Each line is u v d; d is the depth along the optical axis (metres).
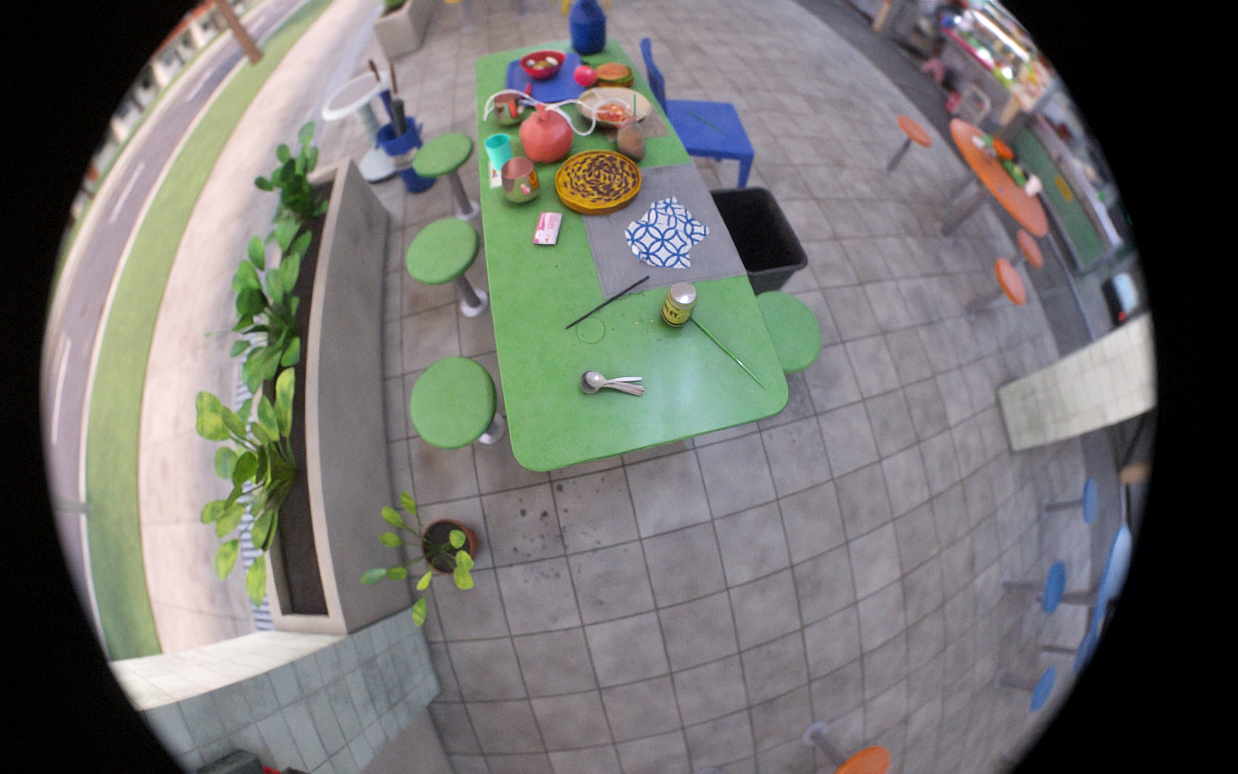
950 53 2.289
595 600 1.413
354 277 1.501
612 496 1.524
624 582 1.431
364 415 1.438
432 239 1.345
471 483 1.543
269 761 0.370
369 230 1.681
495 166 1.027
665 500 1.515
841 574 1.398
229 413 0.830
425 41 2.664
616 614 1.396
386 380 1.669
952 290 1.780
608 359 0.878
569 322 0.903
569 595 1.420
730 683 1.293
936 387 1.613
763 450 1.558
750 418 0.836
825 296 1.752
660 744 1.220
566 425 0.840
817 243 1.841
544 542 1.478
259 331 1.040
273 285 1.144
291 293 1.327
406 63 2.529
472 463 1.565
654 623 1.382
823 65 2.479
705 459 1.555
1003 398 1.540
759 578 1.416
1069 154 1.354
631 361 0.876
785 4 3.026
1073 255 2.013
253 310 0.961
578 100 1.051
